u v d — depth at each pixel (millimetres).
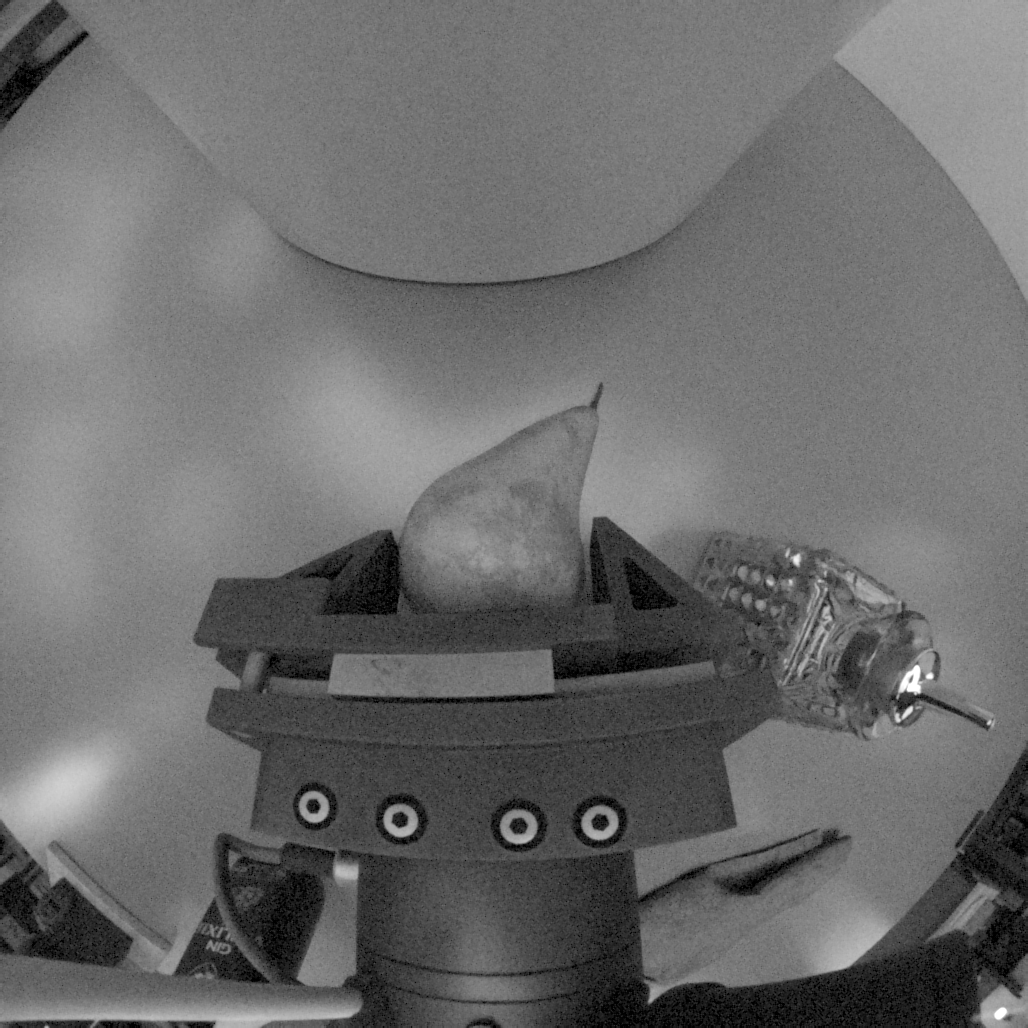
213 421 155
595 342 163
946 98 101
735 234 164
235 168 85
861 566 177
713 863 182
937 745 194
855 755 185
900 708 69
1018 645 200
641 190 103
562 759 59
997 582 191
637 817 51
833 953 212
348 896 169
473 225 112
